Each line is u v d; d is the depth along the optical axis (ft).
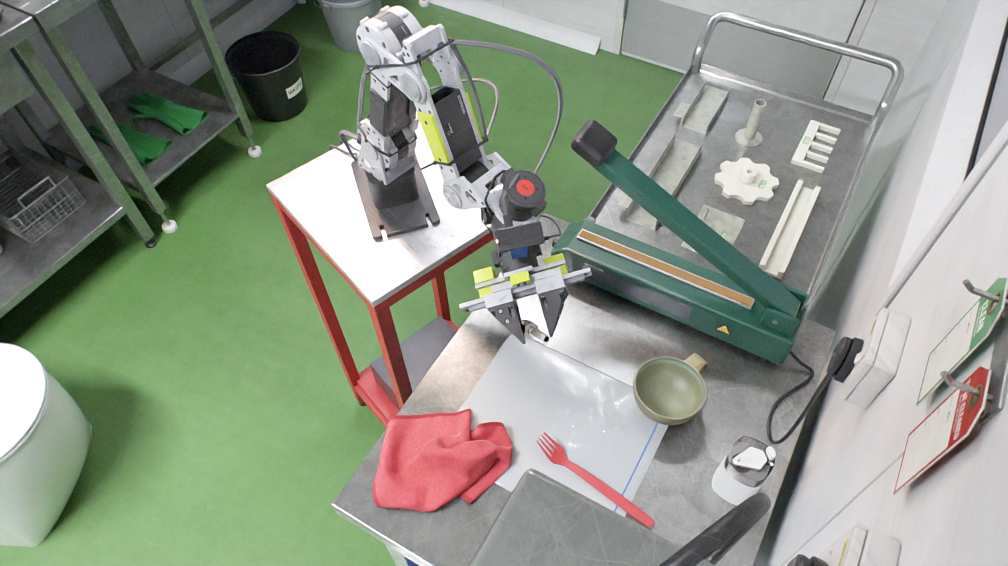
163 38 9.440
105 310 7.591
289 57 9.437
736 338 3.715
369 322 7.432
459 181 3.411
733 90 5.516
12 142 7.983
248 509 6.255
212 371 7.110
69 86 8.565
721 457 3.434
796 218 4.669
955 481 1.561
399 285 3.966
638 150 5.114
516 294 3.429
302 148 9.074
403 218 4.221
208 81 9.948
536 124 9.267
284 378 7.046
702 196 4.841
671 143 5.087
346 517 3.353
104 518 6.231
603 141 3.370
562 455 3.436
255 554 6.019
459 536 3.230
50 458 5.498
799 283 4.380
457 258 4.198
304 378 7.042
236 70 9.160
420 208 4.267
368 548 6.031
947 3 7.292
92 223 7.378
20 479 5.318
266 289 7.720
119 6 8.719
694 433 3.512
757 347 3.679
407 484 3.346
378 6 9.957
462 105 3.346
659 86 9.691
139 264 7.966
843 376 2.737
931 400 1.982
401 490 3.307
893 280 3.278
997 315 1.655
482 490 3.340
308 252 4.969
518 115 9.383
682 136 5.209
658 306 3.860
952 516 1.493
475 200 3.516
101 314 7.560
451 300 7.583
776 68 9.045
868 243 4.907
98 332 7.421
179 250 8.080
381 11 3.295
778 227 4.564
